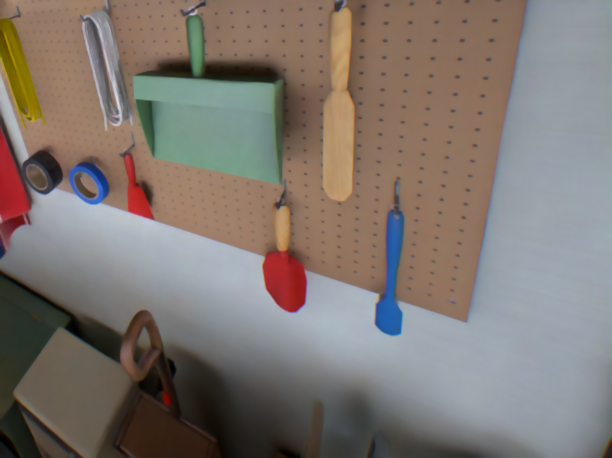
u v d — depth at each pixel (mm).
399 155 582
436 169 561
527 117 494
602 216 492
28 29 965
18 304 1672
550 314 572
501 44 464
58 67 959
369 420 873
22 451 1385
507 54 464
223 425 1257
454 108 518
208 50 696
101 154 1003
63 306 1614
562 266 539
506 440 698
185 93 659
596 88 448
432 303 649
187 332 1154
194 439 959
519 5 441
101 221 1175
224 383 1152
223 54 682
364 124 593
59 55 938
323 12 561
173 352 1249
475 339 654
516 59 478
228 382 1138
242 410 1156
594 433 606
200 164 731
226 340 1059
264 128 645
